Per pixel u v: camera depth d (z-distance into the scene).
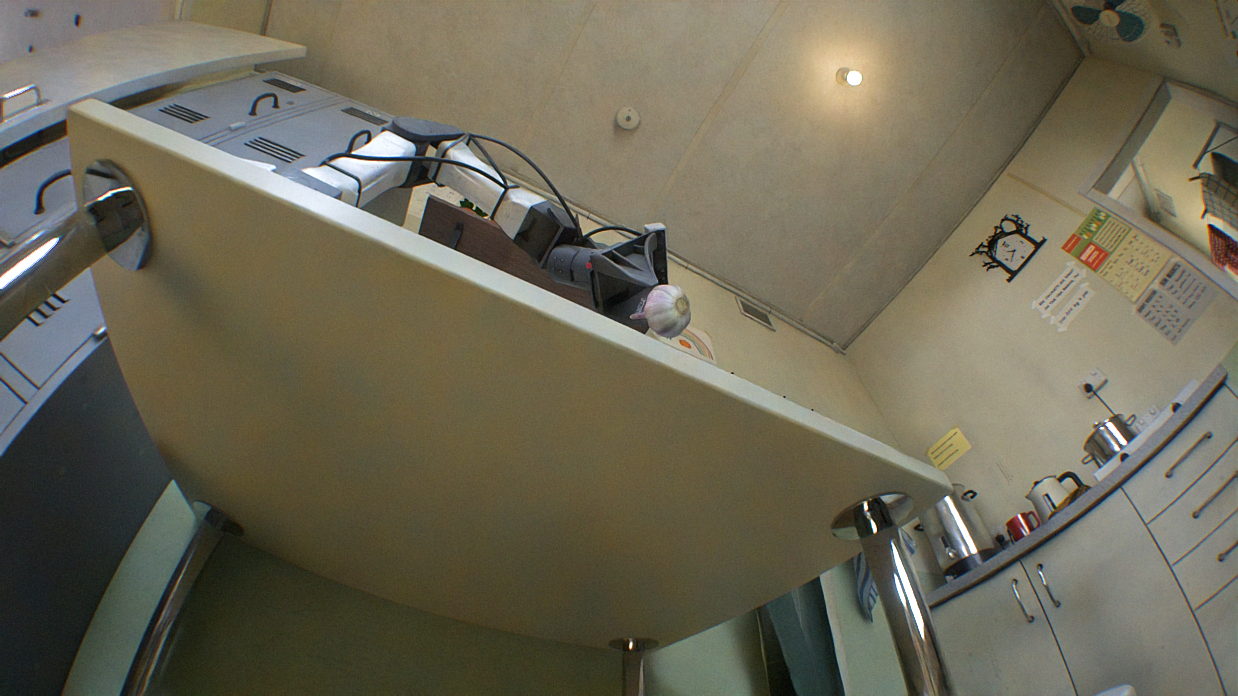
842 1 1.495
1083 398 1.227
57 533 0.211
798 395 1.849
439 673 0.523
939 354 2.024
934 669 0.237
